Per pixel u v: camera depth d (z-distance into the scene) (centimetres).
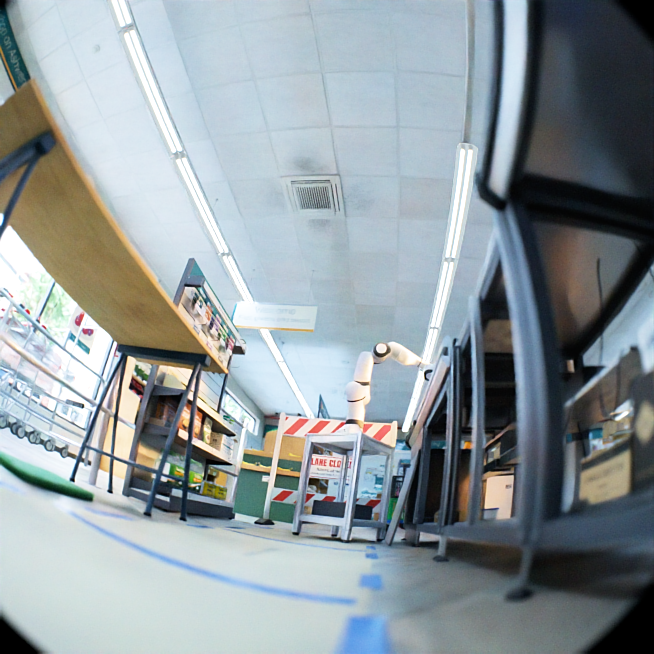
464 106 247.5
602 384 70.2
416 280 496.9
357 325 622.7
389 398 907.6
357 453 204.3
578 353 124.1
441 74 247.6
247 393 1031.0
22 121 56.9
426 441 198.4
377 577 69.4
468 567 79.3
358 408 242.6
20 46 192.0
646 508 15.2
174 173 385.8
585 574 35.2
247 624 28.0
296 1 206.1
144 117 316.4
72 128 320.5
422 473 189.1
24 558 19.3
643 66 29.7
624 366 60.9
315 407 1049.3
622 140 49.4
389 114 294.8
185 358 159.9
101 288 123.6
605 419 970.5
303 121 315.3
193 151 356.9
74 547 33.9
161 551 57.1
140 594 27.5
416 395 785.6
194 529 114.9
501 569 66.7
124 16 184.6
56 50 218.2
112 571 31.7
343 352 715.9
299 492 211.7
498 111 55.0
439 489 250.8
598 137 52.3
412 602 44.4
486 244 413.4
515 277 64.8
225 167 374.1
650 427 29.0
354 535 275.6
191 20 220.8
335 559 100.9
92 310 141.7
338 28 226.4
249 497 411.4
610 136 50.4
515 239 64.2
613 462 52.6
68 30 199.7
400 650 23.0
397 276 496.9
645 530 13.8
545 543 33.5
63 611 13.8
